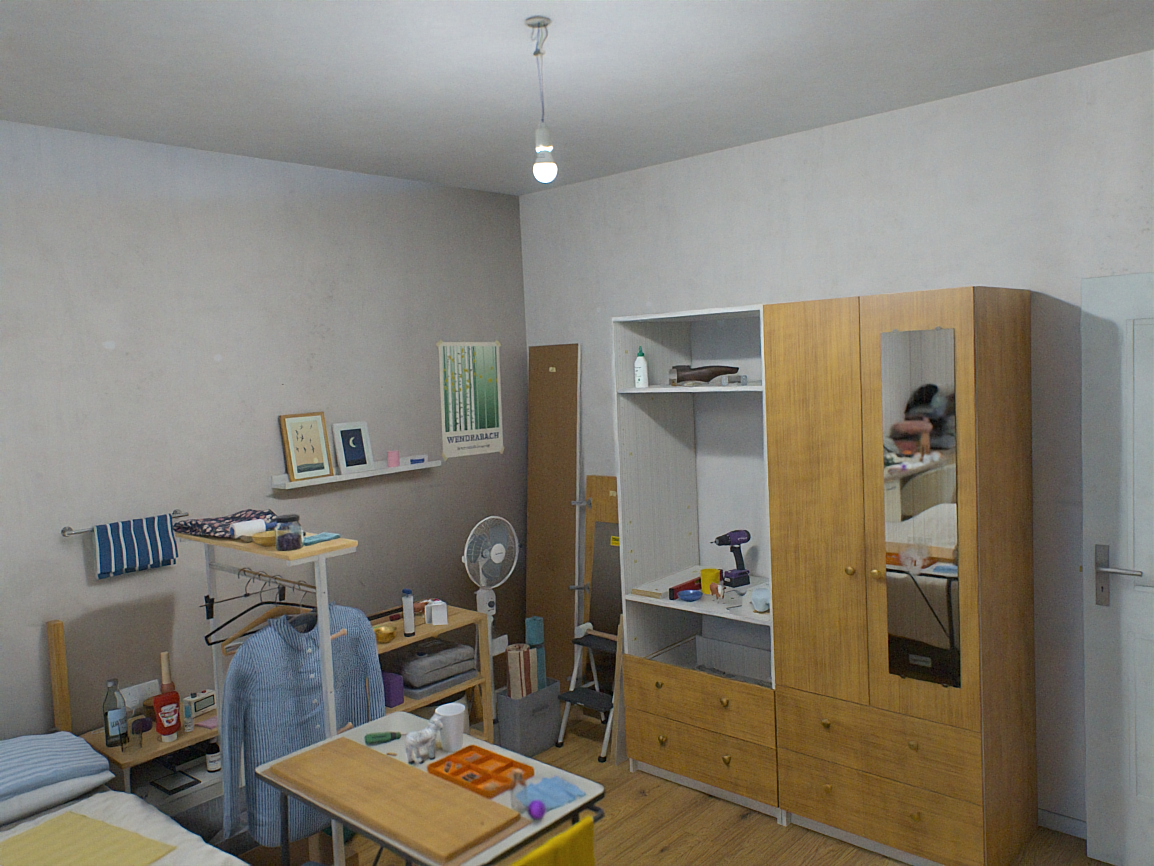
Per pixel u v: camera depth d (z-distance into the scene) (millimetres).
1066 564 3296
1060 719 3358
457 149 3849
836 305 3149
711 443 4278
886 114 3589
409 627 3822
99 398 3391
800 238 3880
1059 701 3355
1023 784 3288
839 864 3232
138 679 3513
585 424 4806
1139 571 2969
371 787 2336
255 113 3189
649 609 4076
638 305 4498
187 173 3623
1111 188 3101
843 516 3201
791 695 3407
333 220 4120
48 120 3175
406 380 4436
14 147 3177
